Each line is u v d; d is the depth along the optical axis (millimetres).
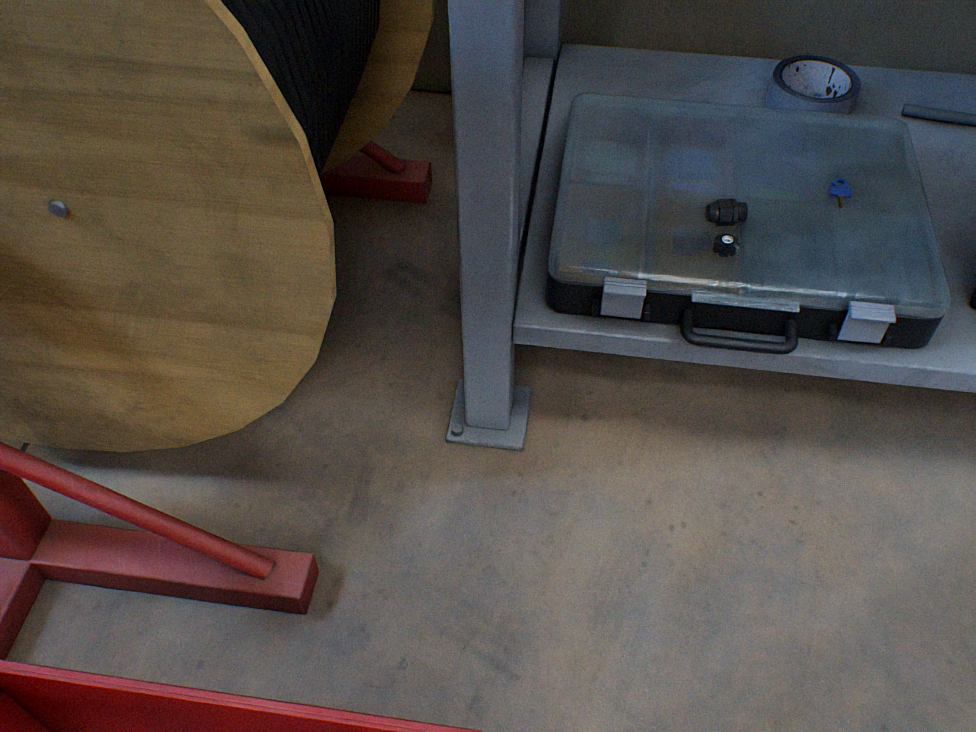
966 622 880
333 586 905
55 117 599
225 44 536
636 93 1148
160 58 551
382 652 861
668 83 1162
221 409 844
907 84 1160
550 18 1159
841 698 833
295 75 719
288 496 973
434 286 1177
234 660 856
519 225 986
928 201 1011
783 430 1028
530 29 1175
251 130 584
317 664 854
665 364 1092
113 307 748
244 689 839
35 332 792
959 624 879
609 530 946
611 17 1314
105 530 901
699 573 914
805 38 1296
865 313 817
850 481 984
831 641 868
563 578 911
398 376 1080
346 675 847
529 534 943
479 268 823
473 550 931
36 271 726
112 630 876
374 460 1003
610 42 1344
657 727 816
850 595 899
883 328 834
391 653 861
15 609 863
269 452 1010
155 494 975
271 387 805
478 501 969
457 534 943
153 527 817
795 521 953
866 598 897
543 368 1088
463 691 837
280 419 1039
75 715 744
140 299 735
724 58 1200
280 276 689
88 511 961
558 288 872
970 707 828
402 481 985
